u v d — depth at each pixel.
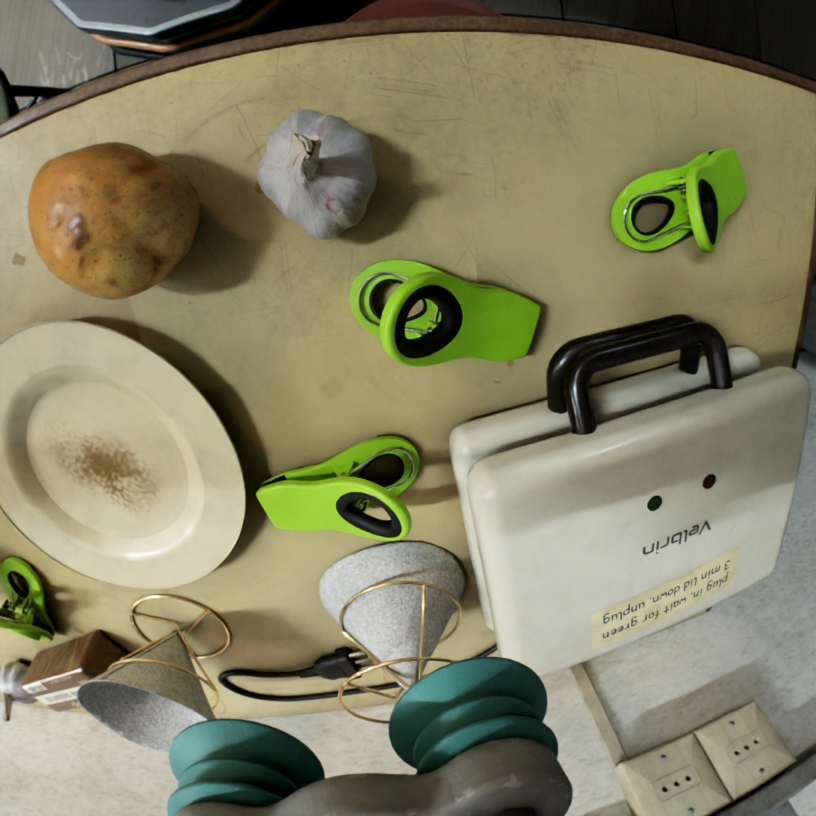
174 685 0.248
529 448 0.220
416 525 0.311
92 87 0.162
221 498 0.260
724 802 0.237
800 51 0.785
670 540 0.230
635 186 0.220
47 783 0.293
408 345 0.196
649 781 0.279
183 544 0.273
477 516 0.215
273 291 0.228
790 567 0.480
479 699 0.065
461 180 0.217
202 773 0.057
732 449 0.214
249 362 0.243
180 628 0.330
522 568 0.219
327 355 0.249
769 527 0.244
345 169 0.169
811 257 0.265
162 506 0.269
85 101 0.165
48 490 0.251
